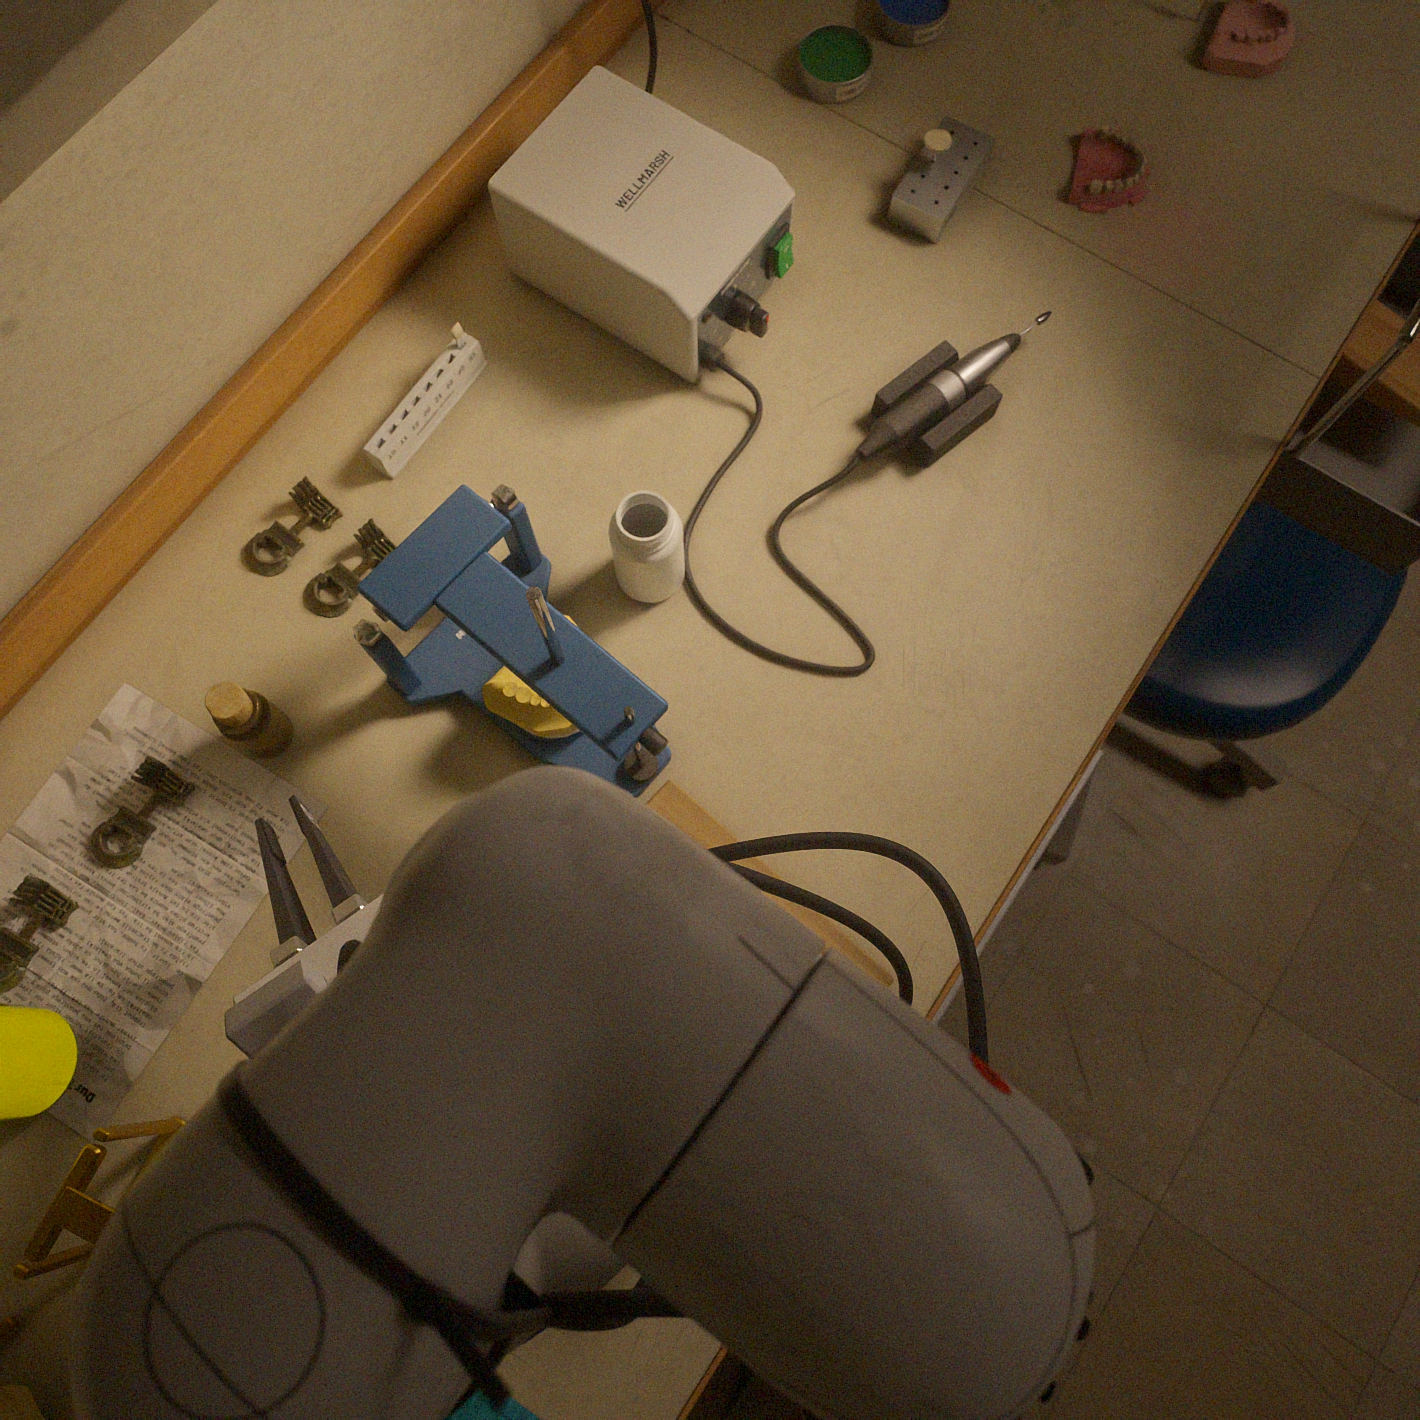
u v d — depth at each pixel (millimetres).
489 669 744
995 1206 211
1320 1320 1368
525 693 691
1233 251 860
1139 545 788
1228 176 880
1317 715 1591
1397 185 879
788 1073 214
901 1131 213
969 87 904
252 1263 198
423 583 646
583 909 223
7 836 723
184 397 741
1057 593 777
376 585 646
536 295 845
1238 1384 1347
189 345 719
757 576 779
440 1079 209
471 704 751
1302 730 1585
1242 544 1131
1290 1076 1450
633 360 829
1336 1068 1453
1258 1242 1392
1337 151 888
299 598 772
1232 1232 1396
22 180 309
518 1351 640
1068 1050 1457
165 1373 195
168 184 636
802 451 808
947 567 782
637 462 804
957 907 435
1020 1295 207
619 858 232
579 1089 213
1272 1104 1439
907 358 831
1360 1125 1433
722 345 822
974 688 756
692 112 895
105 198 607
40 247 591
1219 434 814
